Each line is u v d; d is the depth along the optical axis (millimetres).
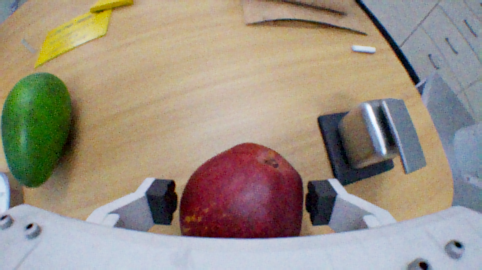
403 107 109
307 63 184
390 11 1048
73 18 200
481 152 294
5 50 189
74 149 147
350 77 182
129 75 171
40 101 102
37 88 100
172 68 175
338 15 210
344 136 144
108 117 158
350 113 132
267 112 166
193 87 169
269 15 192
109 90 166
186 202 92
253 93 170
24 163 93
